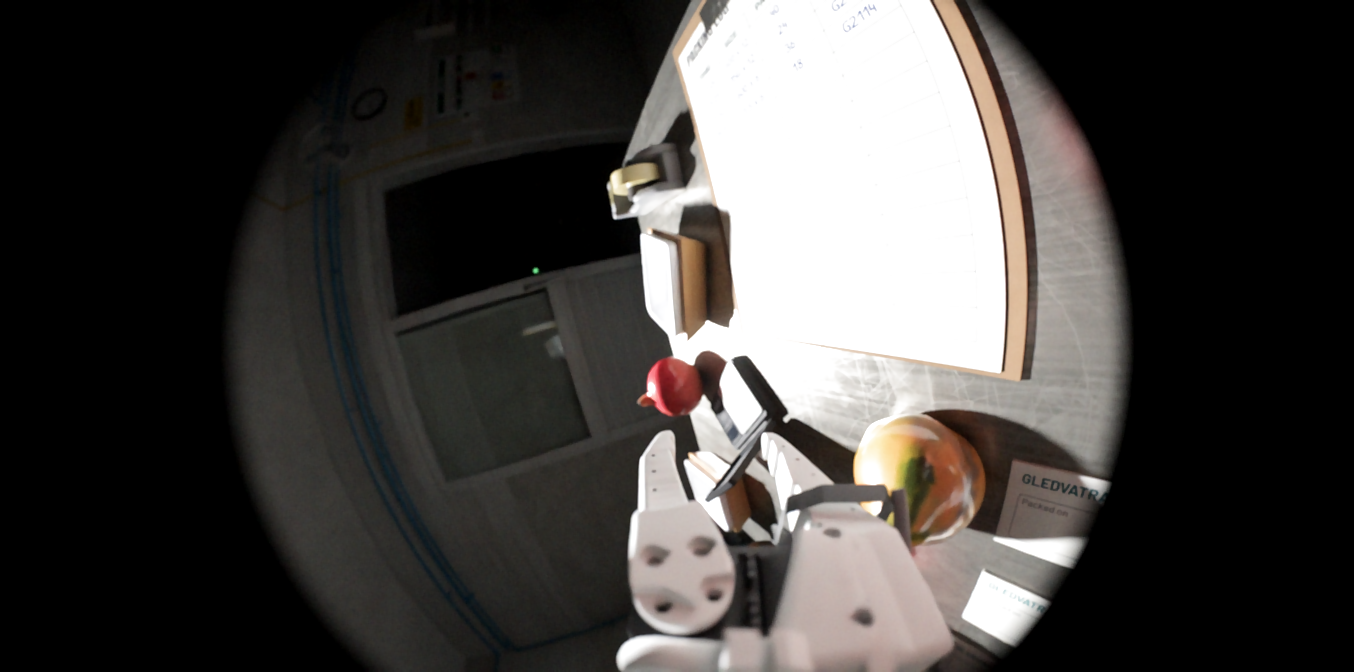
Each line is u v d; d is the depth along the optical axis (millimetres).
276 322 840
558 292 1580
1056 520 56
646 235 325
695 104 226
